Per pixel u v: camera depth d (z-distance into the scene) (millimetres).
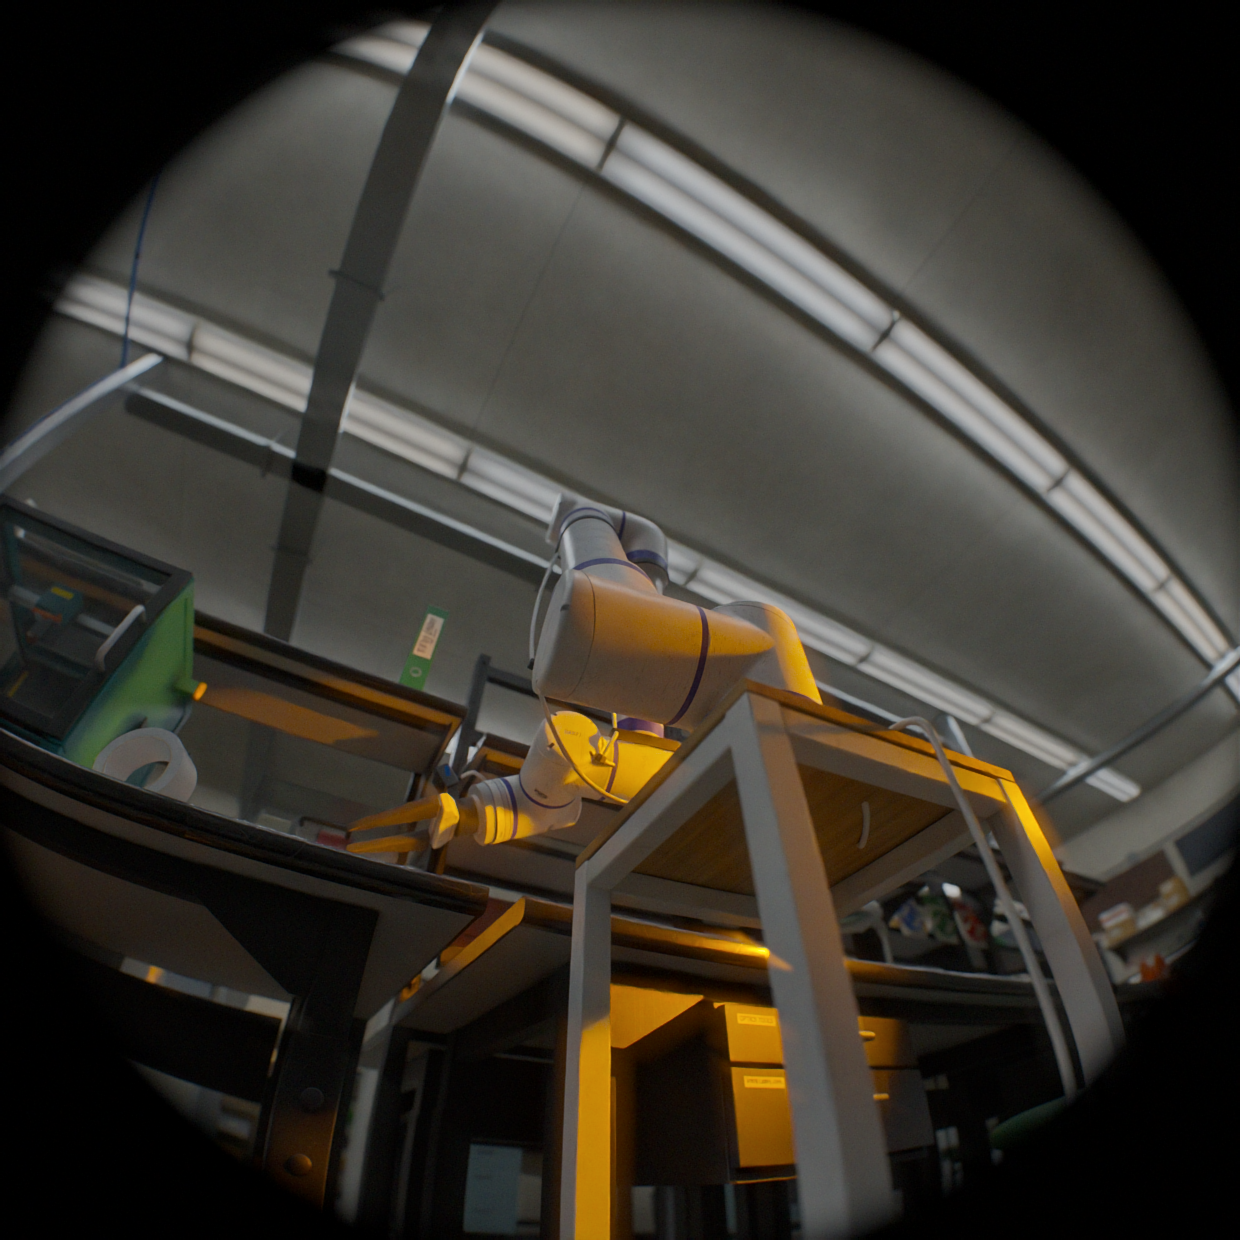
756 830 363
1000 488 2610
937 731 3869
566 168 1794
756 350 2216
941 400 2269
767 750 393
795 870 328
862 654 3251
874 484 2611
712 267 2013
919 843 578
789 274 1960
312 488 2380
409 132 1548
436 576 2961
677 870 635
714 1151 639
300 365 2202
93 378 2181
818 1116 238
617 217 1901
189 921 704
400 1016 1005
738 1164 602
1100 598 3065
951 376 2193
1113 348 2129
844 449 2497
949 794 483
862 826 574
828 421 2411
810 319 2132
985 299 2047
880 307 2038
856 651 3235
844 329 2097
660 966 764
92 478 2515
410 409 2368
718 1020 741
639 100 1654
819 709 459
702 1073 720
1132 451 2446
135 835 538
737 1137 624
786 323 2144
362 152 1727
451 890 624
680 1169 671
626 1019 689
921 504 2678
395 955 748
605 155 1766
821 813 555
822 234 1926
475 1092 976
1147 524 2718
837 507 2695
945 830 555
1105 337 2101
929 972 905
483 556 2627
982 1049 1261
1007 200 1795
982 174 1744
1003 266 1958
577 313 2124
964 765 506
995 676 3499
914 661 3400
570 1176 408
